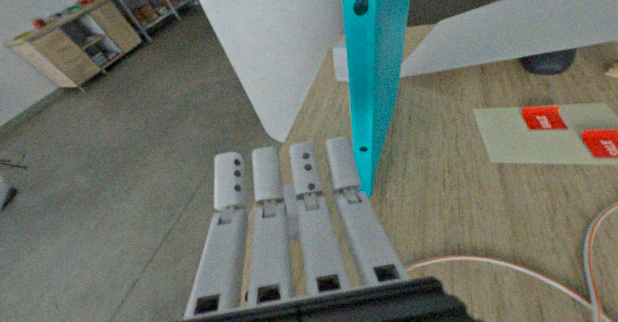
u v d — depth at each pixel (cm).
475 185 25.8
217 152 191.1
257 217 9.6
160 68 356.0
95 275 144.2
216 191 10.4
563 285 18.6
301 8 101.1
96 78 406.4
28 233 186.1
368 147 20.4
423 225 24.5
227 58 314.1
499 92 33.5
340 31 119.5
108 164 221.0
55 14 376.2
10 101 345.5
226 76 279.0
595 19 25.6
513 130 28.9
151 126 247.1
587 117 27.6
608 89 29.3
